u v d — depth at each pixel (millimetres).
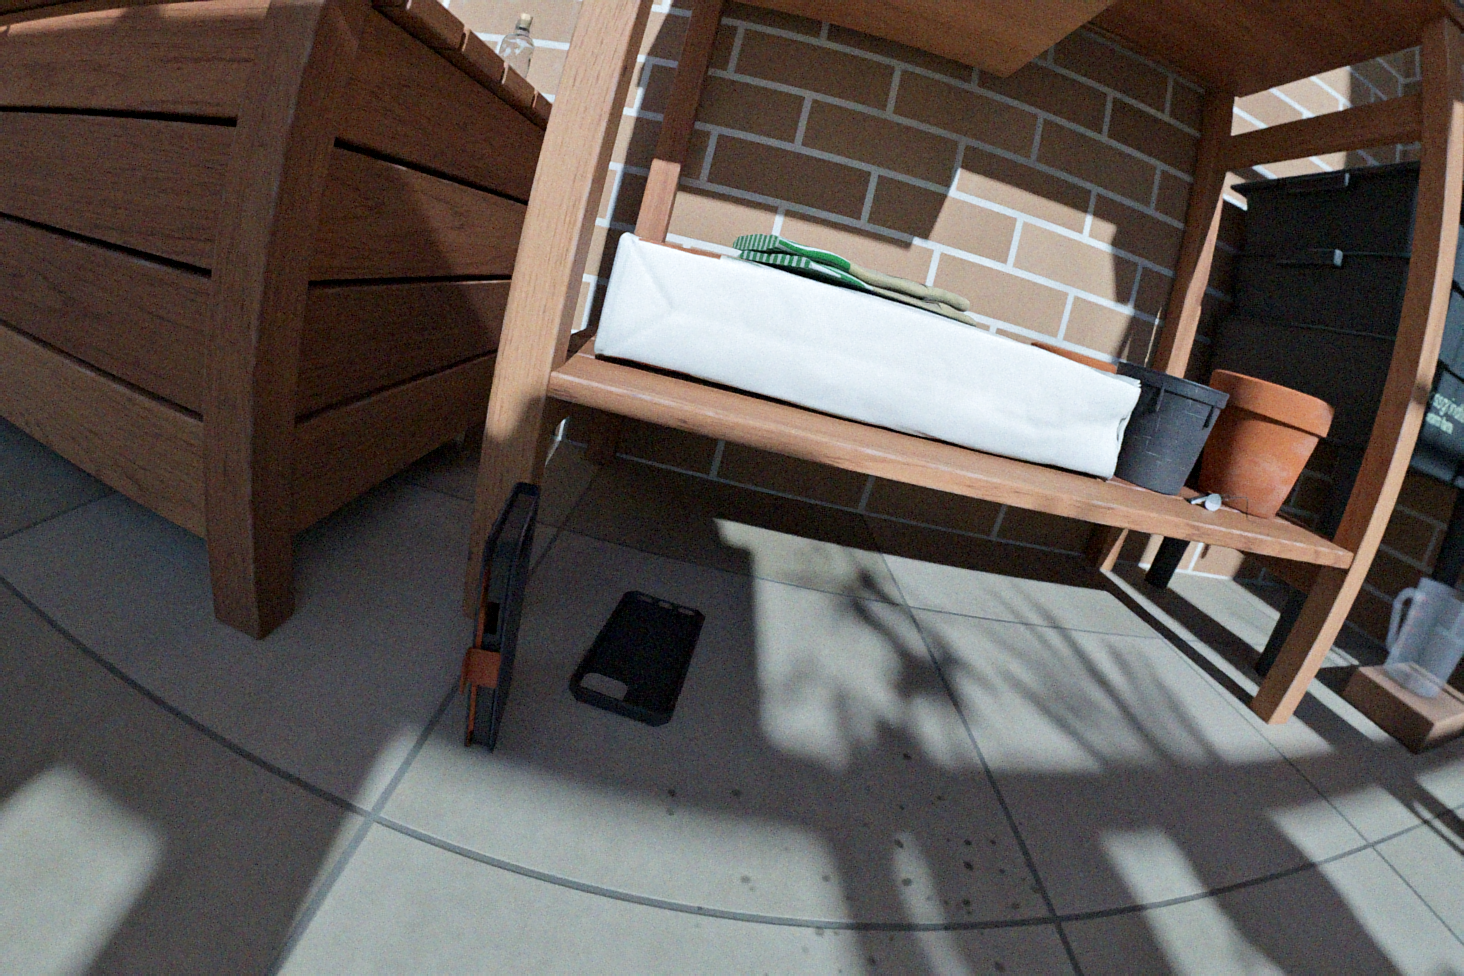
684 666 423
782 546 716
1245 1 478
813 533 778
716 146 823
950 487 393
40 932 86
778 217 833
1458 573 454
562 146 369
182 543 381
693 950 204
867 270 544
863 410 459
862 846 285
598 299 868
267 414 308
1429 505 582
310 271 331
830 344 449
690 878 249
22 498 323
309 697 296
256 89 262
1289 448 434
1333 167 733
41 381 315
